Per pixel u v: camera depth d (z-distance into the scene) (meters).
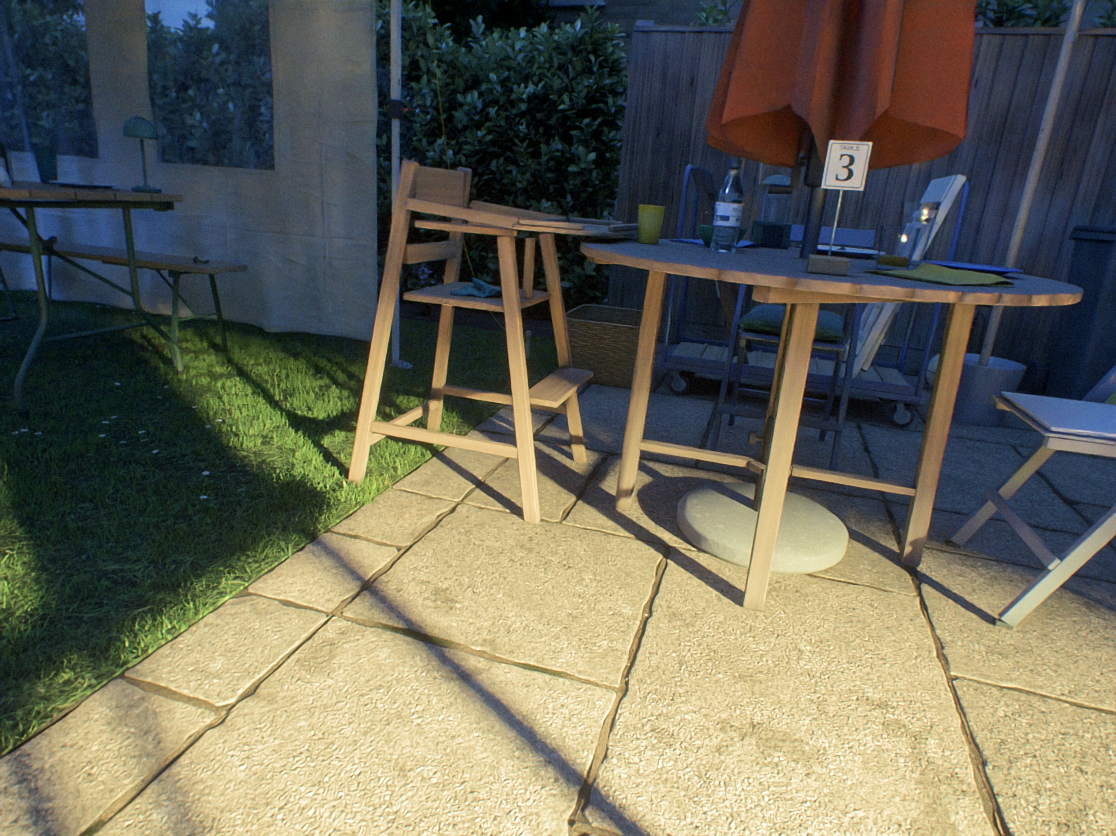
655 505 2.036
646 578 1.639
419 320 4.536
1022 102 3.523
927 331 3.942
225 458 2.133
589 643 1.383
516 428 1.835
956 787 1.096
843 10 1.423
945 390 1.646
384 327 1.888
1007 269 1.596
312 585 1.509
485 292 1.921
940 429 1.672
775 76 1.448
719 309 4.244
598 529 1.868
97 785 0.986
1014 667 1.408
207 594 1.444
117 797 0.970
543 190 4.610
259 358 3.255
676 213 4.173
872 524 2.020
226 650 1.284
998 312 3.053
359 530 1.761
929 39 1.355
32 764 1.011
